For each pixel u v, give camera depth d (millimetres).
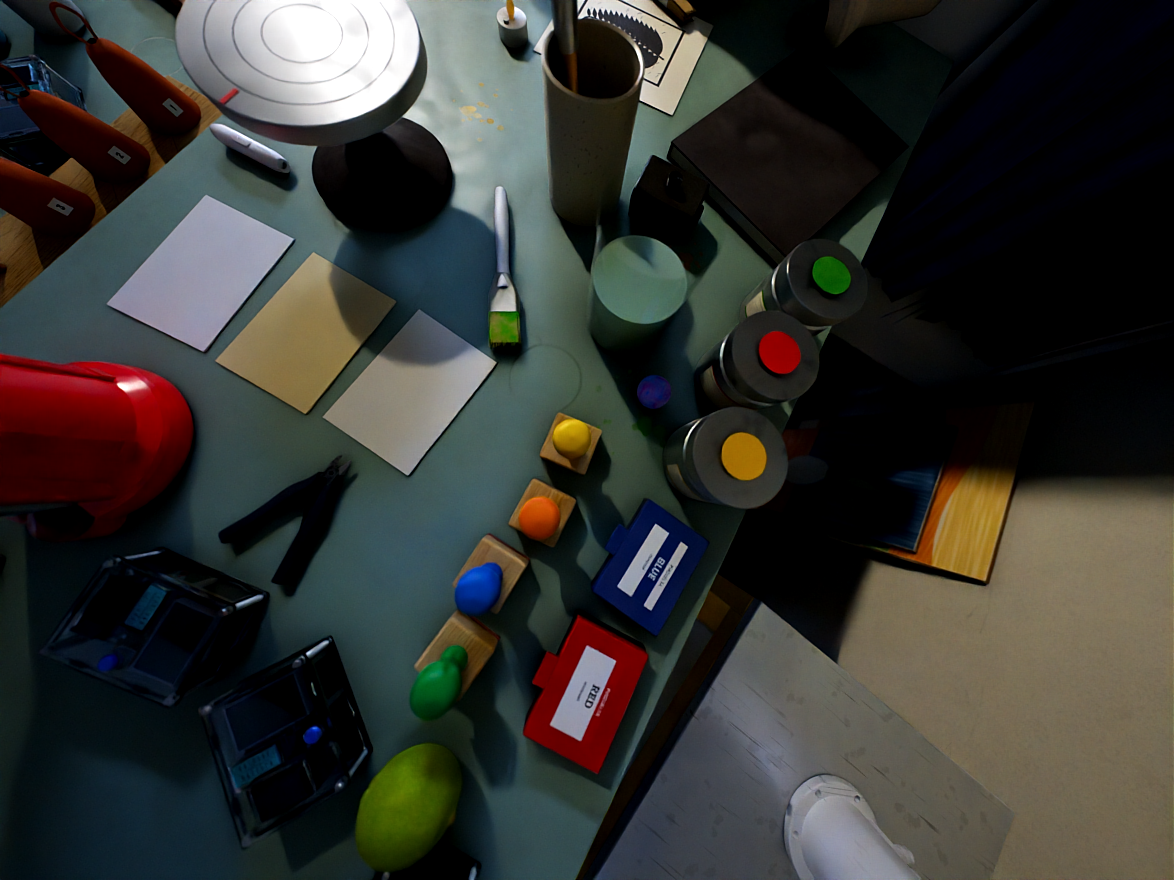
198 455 261
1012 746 500
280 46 215
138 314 272
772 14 419
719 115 357
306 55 216
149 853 218
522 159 341
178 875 217
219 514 256
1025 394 743
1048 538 587
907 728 382
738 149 352
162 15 372
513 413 295
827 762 366
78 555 241
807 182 355
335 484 262
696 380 312
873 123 381
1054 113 424
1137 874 376
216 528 254
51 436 195
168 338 273
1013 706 520
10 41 347
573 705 243
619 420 305
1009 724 514
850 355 1358
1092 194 460
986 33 425
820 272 262
